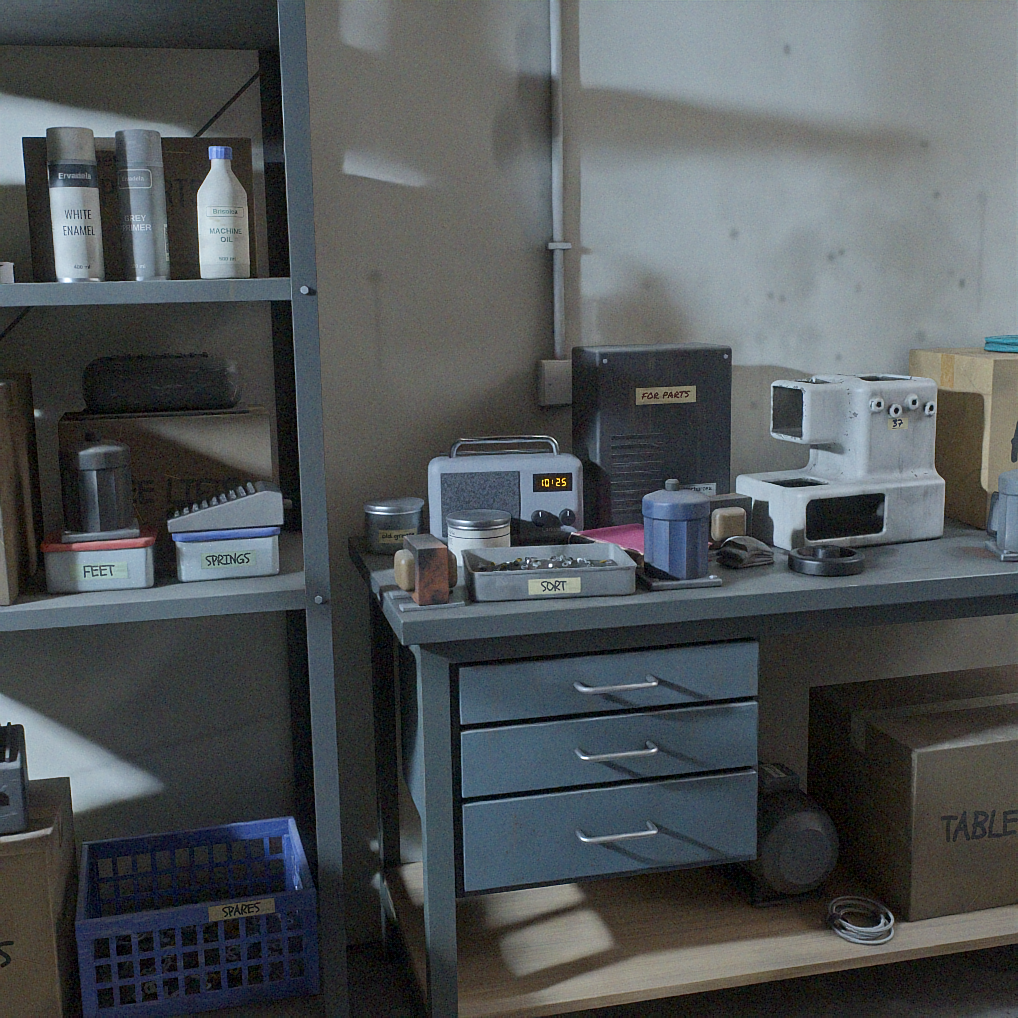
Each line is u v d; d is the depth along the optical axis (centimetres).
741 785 199.0
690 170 241.1
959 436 237.7
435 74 227.3
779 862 220.2
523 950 213.1
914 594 196.5
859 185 249.4
